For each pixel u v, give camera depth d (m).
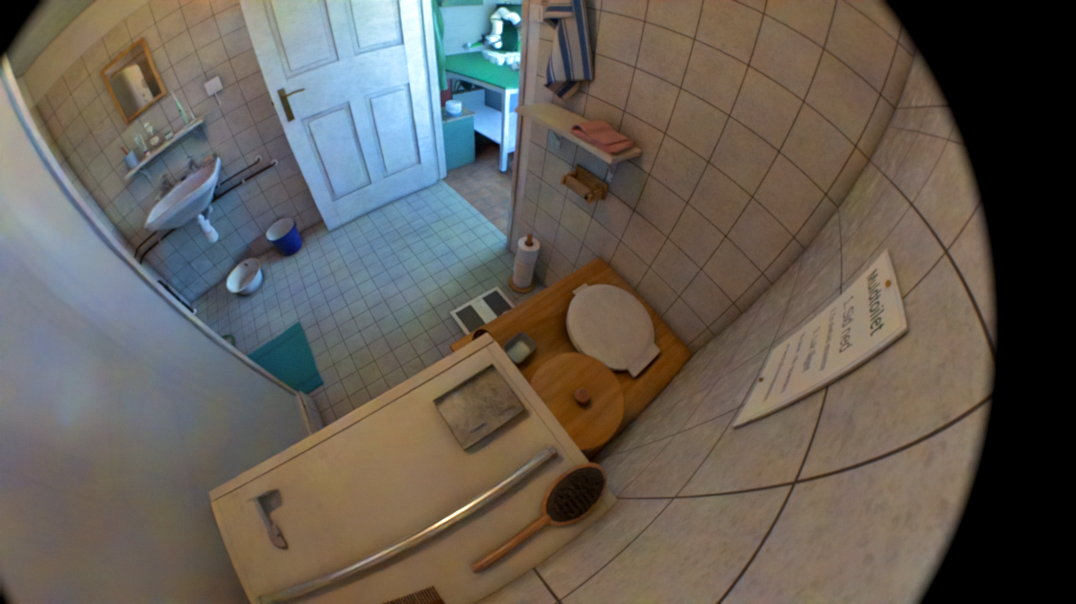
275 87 1.031
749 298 0.618
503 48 2.770
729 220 0.579
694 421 0.364
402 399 0.423
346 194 1.829
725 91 0.385
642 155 0.724
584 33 0.557
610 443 0.773
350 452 0.385
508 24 2.443
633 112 0.655
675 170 0.655
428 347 1.488
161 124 0.828
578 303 0.991
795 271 0.387
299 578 0.287
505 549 0.303
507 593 0.263
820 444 0.090
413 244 1.847
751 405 0.223
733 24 0.241
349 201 1.875
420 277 1.709
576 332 0.941
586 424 0.626
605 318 0.958
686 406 0.469
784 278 0.444
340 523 0.334
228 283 1.666
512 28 2.478
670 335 0.956
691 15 0.307
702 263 0.730
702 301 0.790
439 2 2.127
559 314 1.018
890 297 0.063
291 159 1.549
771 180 0.410
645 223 0.861
